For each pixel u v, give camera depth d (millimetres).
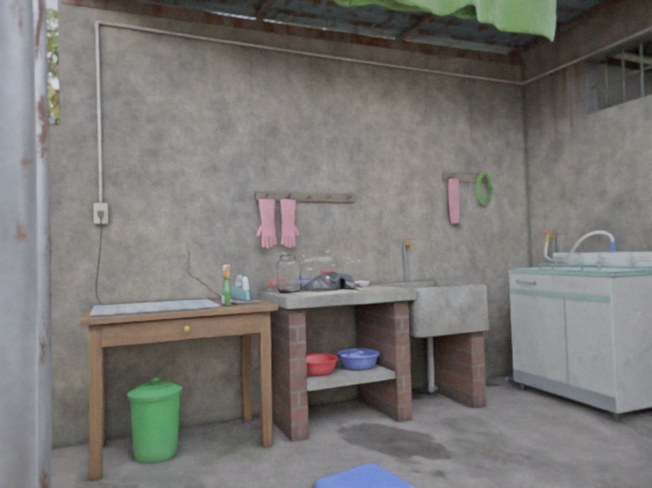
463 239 3869
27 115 301
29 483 294
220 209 3127
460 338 3298
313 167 3391
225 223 3136
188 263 3037
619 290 2914
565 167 3797
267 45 3294
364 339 3352
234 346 3129
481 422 2927
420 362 3669
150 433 2478
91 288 2822
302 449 2593
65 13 2828
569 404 3228
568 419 2951
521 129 4148
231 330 2584
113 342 2361
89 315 2432
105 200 2868
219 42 3168
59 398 2741
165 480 2289
